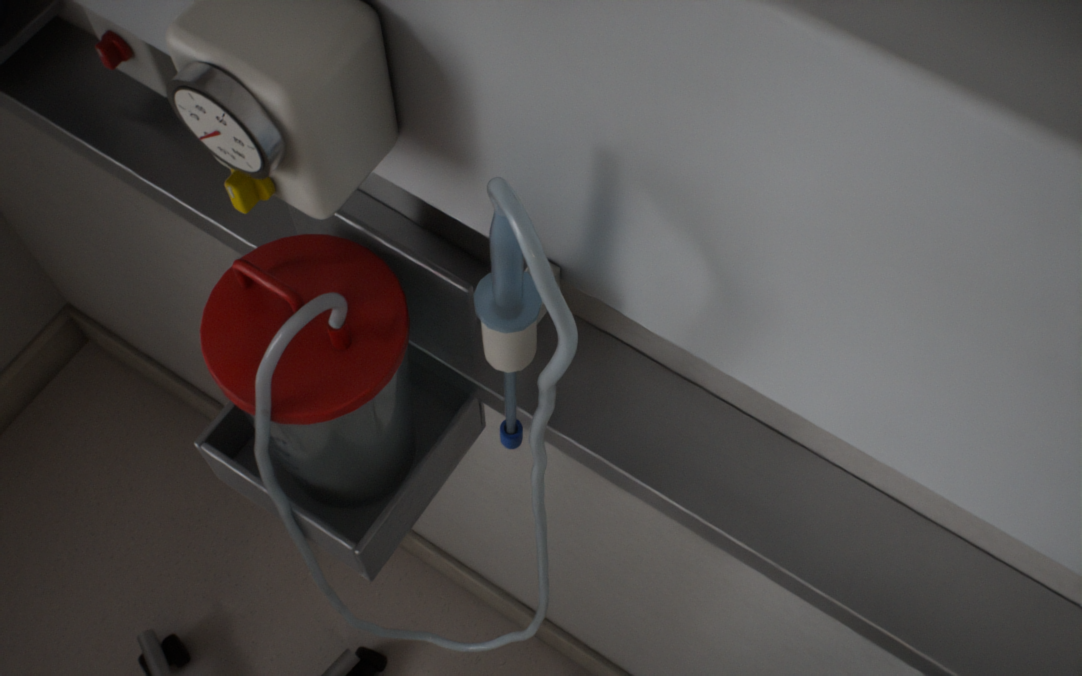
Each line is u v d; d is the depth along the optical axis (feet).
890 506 2.497
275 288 2.227
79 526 5.972
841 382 1.806
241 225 2.814
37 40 3.075
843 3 1.281
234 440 2.838
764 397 2.495
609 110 1.600
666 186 1.664
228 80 1.655
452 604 5.798
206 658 5.671
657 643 4.629
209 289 4.383
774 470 2.533
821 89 1.330
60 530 5.962
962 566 2.437
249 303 2.313
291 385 2.234
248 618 5.761
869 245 1.501
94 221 4.582
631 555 3.921
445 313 2.476
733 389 2.549
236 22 1.692
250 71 1.655
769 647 3.832
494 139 1.840
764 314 1.781
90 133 2.937
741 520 2.480
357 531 2.805
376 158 1.931
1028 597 2.408
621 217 1.802
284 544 5.934
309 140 1.721
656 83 1.495
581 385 2.624
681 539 3.506
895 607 2.397
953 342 1.559
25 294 5.871
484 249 2.726
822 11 1.275
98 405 6.282
